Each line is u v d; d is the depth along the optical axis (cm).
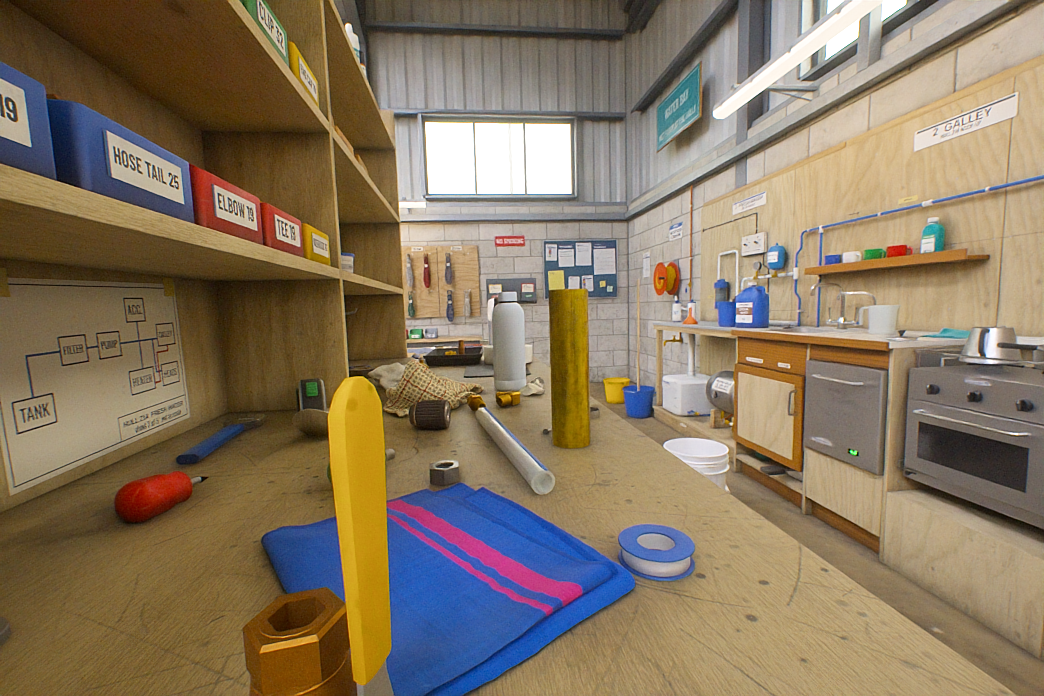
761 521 37.7
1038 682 128.3
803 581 29.5
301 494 46.2
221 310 84.1
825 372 210.7
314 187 83.9
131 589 30.9
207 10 48.9
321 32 81.5
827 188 275.8
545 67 615.8
